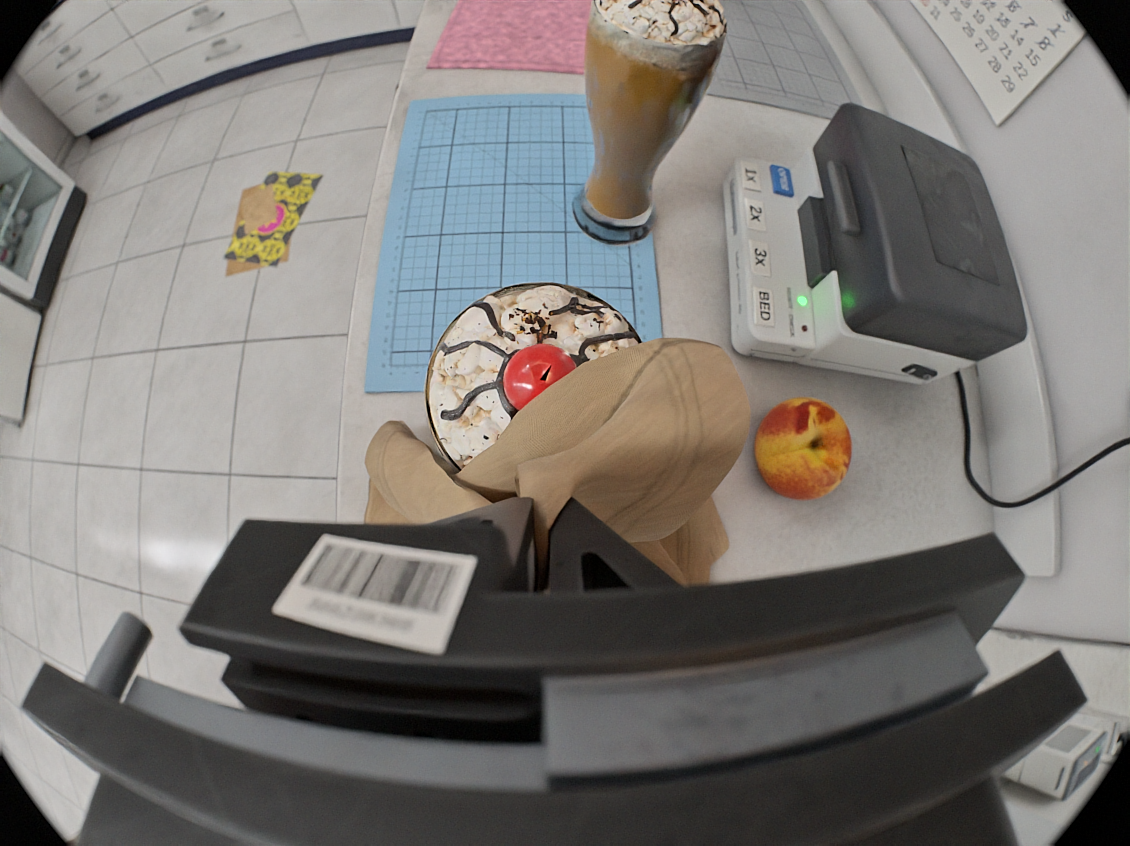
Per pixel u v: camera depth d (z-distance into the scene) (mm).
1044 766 772
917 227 236
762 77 426
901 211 238
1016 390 312
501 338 127
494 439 124
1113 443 204
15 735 837
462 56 412
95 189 1405
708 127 406
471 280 358
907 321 248
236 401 1236
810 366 359
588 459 93
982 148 314
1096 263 207
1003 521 323
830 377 358
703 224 380
